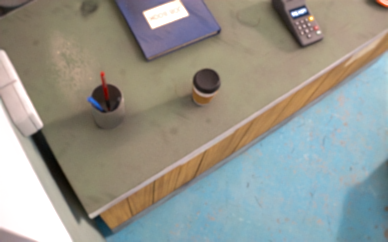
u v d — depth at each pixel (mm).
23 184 481
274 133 2049
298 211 1913
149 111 1000
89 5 1098
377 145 2085
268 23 1134
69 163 933
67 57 1033
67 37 1054
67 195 1094
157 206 1744
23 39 1040
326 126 2094
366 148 2071
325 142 2060
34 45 1037
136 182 933
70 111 980
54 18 1073
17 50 1027
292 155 2015
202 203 1885
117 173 936
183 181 1606
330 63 1107
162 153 965
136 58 1050
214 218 1865
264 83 1061
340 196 1961
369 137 2097
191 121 1002
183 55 1067
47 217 520
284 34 1125
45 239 416
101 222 1806
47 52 1033
